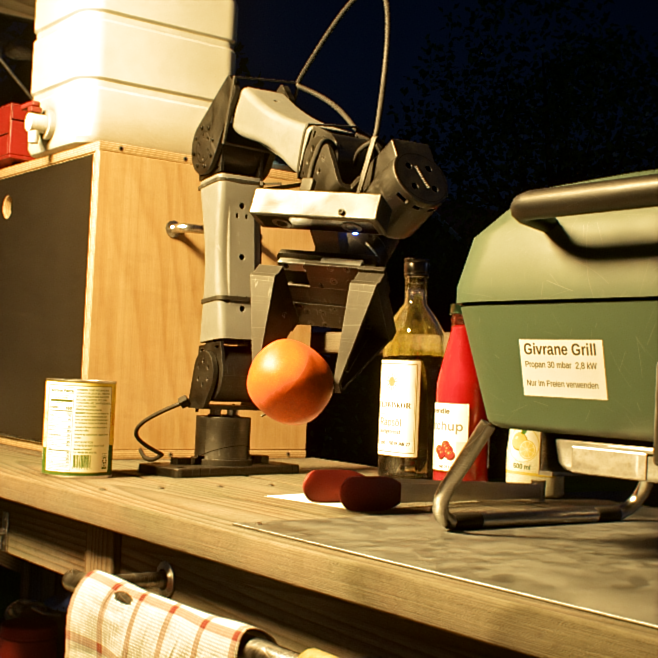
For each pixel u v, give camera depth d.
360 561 0.766
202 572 0.981
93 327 1.467
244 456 1.351
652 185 0.690
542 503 1.185
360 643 0.810
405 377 1.375
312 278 1.069
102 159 1.475
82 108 1.509
